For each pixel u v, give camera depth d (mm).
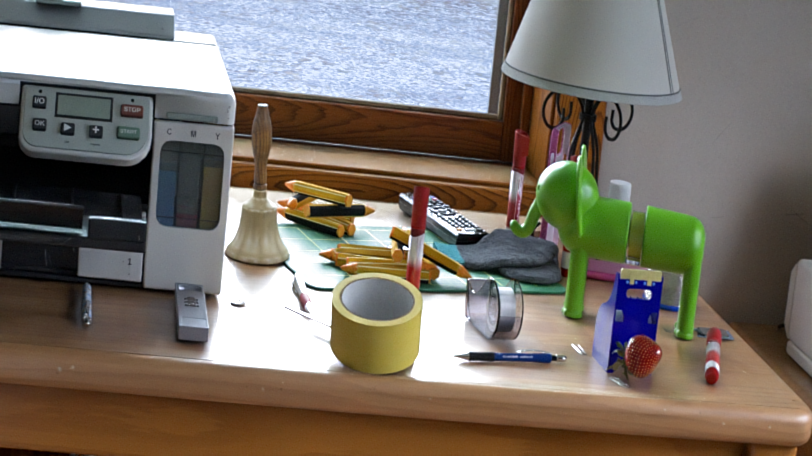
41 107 2049
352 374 1946
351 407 1944
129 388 1914
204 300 2056
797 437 2006
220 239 2119
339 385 1937
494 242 2432
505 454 2009
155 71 2156
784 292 2828
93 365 1904
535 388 1974
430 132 2853
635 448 2024
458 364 2017
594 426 1978
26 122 2040
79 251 2105
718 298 2818
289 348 1998
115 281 2120
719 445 2034
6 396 1936
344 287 1992
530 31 2467
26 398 1939
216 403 1962
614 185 2512
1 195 2038
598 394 1981
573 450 2016
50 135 2038
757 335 2722
